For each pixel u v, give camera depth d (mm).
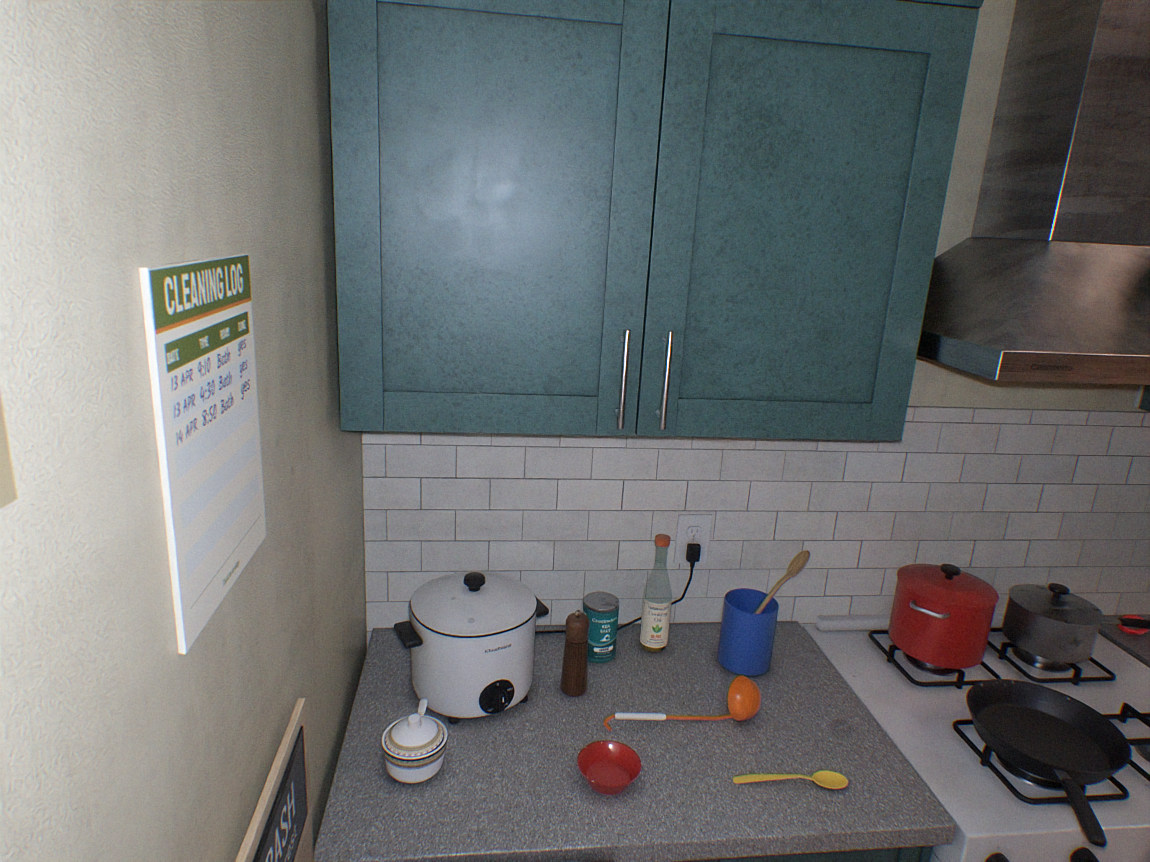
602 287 1221
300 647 1048
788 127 1188
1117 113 1323
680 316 1243
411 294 1186
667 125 1156
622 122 1146
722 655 1593
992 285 1339
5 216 382
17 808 402
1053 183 1367
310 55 1038
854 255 1259
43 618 422
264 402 848
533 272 1200
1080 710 1402
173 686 607
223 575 702
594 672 1553
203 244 653
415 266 1175
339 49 1071
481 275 1191
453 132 1128
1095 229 1378
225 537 705
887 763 1332
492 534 1649
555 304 1219
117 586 509
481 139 1135
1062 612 1619
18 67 390
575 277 1211
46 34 414
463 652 1327
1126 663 1715
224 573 705
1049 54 1383
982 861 1207
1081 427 1763
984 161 1571
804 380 1311
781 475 1698
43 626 422
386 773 1241
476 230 1171
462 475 1602
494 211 1167
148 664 560
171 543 588
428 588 1454
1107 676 1629
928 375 1692
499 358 1232
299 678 1045
